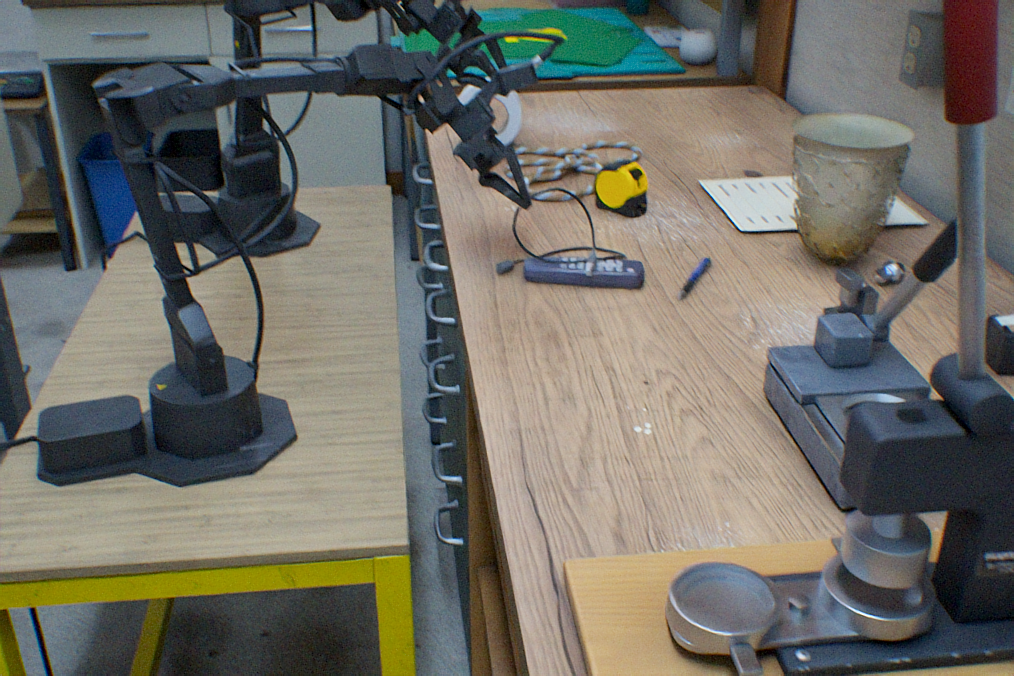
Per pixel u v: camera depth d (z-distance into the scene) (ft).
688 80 7.619
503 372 3.851
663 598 2.682
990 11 1.901
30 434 4.422
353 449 4.329
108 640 6.822
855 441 2.371
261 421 4.362
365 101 11.421
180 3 10.747
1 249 12.434
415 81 4.235
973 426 2.257
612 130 6.482
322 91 4.019
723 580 2.608
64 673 6.570
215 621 6.977
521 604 2.773
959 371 2.300
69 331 10.607
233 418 4.198
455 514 6.773
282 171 11.657
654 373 3.847
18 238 12.730
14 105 11.063
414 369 9.942
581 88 7.551
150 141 12.173
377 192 6.997
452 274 4.658
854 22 6.135
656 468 3.319
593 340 4.071
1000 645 2.489
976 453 2.316
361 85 4.079
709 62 8.027
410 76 4.185
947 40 1.957
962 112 1.994
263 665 6.633
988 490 2.368
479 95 4.302
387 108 13.600
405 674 4.081
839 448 3.145
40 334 10.548
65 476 4.107
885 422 2.317
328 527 3.880
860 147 4.255
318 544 3.794
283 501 4.018
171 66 3.903
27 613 7.040
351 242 6.247
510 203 5.372
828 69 6.521
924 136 5.420
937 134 5.293
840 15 6.313
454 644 6.797
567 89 7.542
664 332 4.130
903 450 2.288
